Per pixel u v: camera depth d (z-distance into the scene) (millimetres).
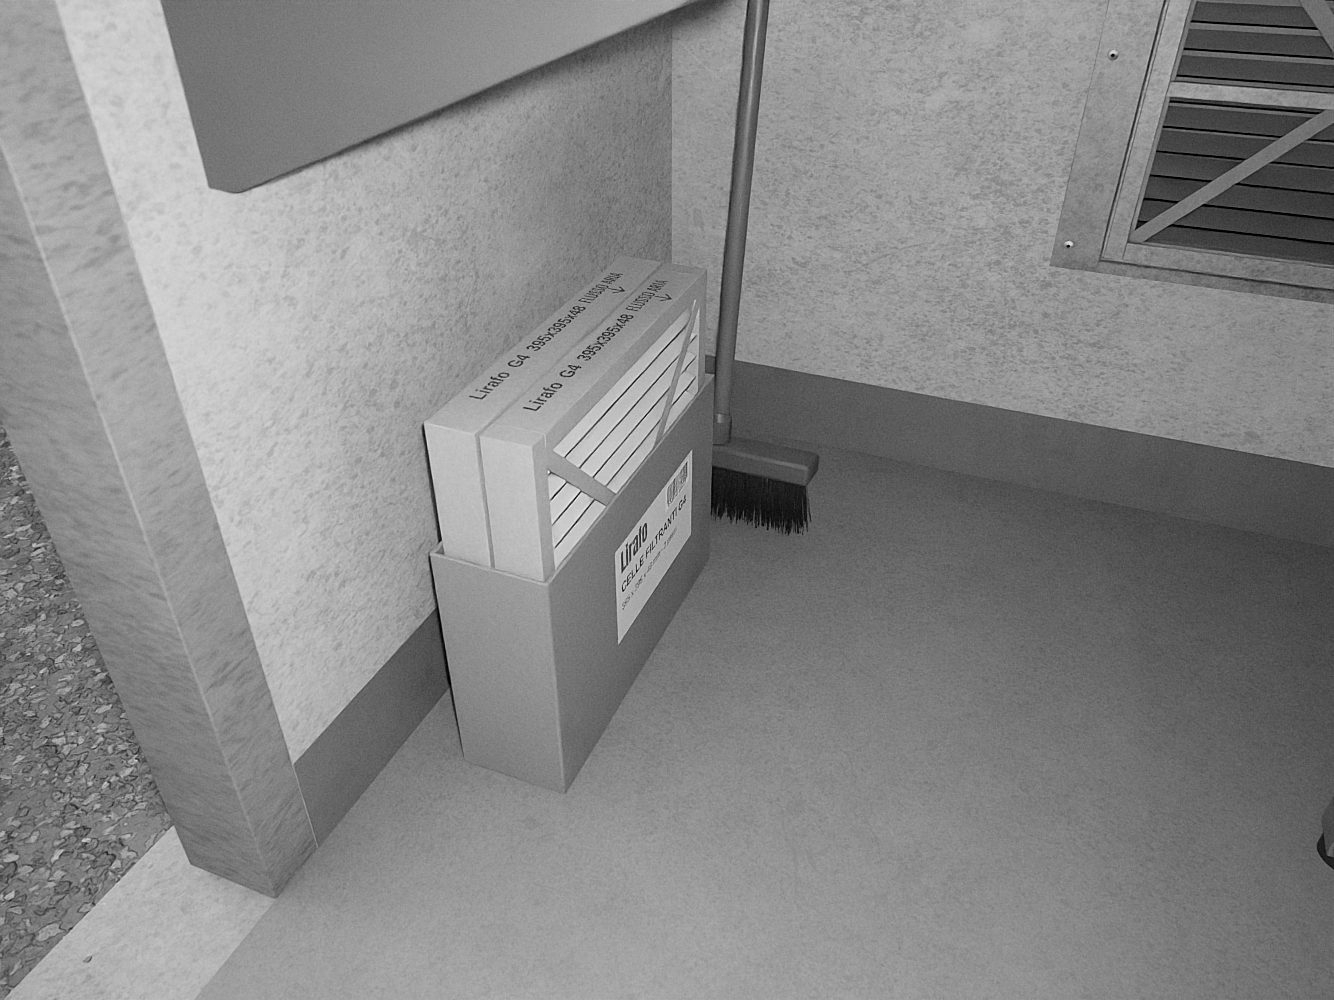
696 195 1439
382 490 949
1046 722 1109
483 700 996
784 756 1070
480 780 1045
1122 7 1131
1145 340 1311
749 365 1551
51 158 580
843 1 1236
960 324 1393
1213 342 1282
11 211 578
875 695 1142
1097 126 1202
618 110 1236
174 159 657
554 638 915
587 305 1032
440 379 1000
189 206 676
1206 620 1244
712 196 1431
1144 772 1053
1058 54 1180
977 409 1448
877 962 883
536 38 544
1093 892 939
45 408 666
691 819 1005
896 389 1479
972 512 1429
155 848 983
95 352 634
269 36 606
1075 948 894
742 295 1494
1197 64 1084
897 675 1167
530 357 938
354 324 859
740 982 869
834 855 971
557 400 872
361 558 942
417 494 1006
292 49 605
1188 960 886
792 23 1271
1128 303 1295
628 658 1121
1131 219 1159
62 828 1002
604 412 941
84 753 1080
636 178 1327
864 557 1346
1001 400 1428
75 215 601
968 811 1013
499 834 991
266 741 872
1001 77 1214
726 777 1048
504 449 823
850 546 1366
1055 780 1044
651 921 915
